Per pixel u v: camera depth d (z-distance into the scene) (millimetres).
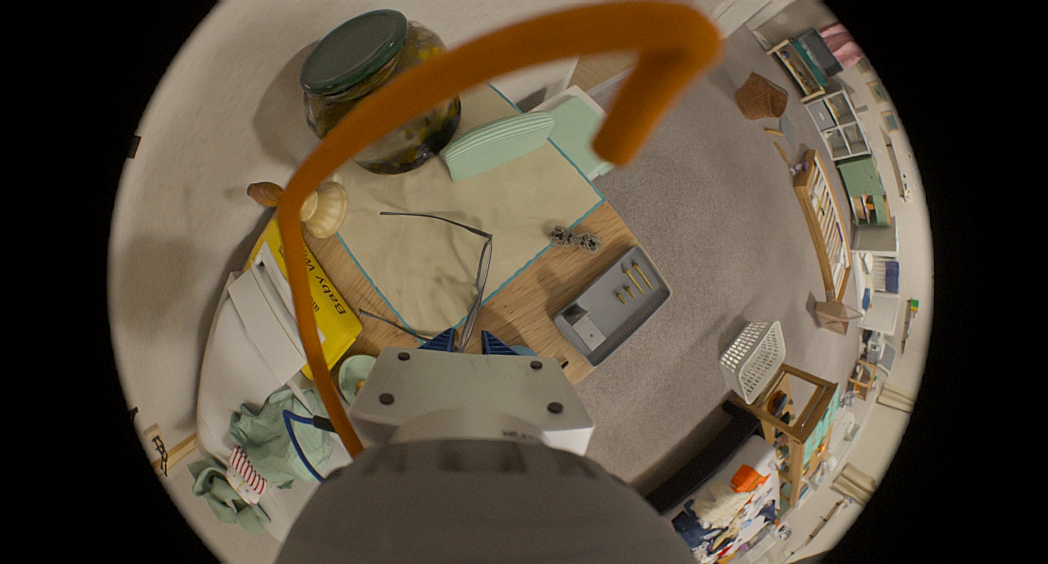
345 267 330
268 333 254
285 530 253
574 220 344
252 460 211
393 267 334
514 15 327
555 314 345
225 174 178
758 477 798
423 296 339
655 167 1232
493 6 279
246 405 254
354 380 337
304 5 87
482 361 135
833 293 1311
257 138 194
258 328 246
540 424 93
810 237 1356
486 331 218
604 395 1295
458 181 332
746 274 1311
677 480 1144
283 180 303
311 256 312
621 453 1334
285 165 284
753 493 785
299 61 157
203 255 210
